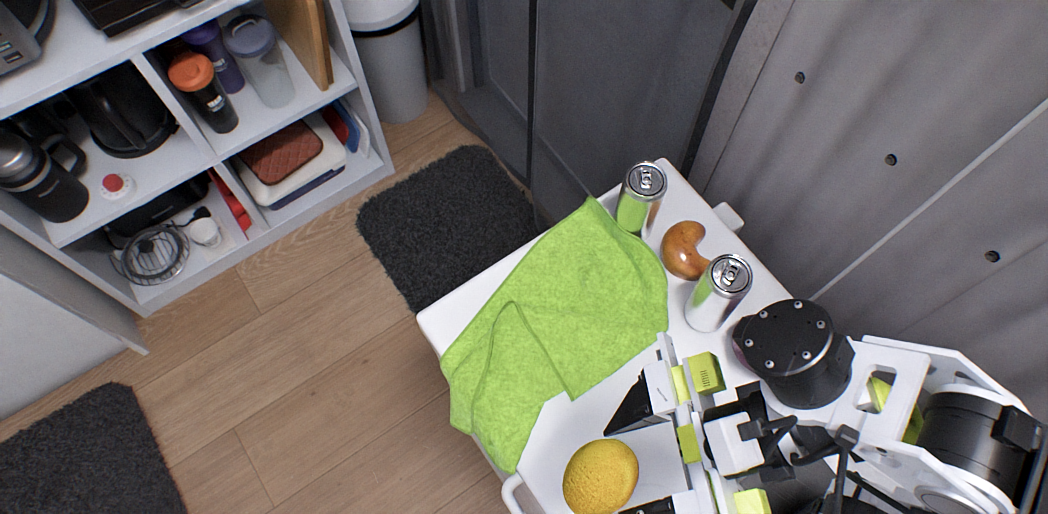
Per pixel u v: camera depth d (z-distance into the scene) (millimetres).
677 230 978
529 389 911
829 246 1013
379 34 1727
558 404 916
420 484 1675
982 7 626
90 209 1497
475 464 1694
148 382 1778
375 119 1790
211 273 1881
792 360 449
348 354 1809
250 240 1871
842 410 460
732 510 530
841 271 1014
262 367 1794
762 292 981
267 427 1731
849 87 819
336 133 1987
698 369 567
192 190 1858
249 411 1747
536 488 873
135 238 1828
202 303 1867
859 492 684
